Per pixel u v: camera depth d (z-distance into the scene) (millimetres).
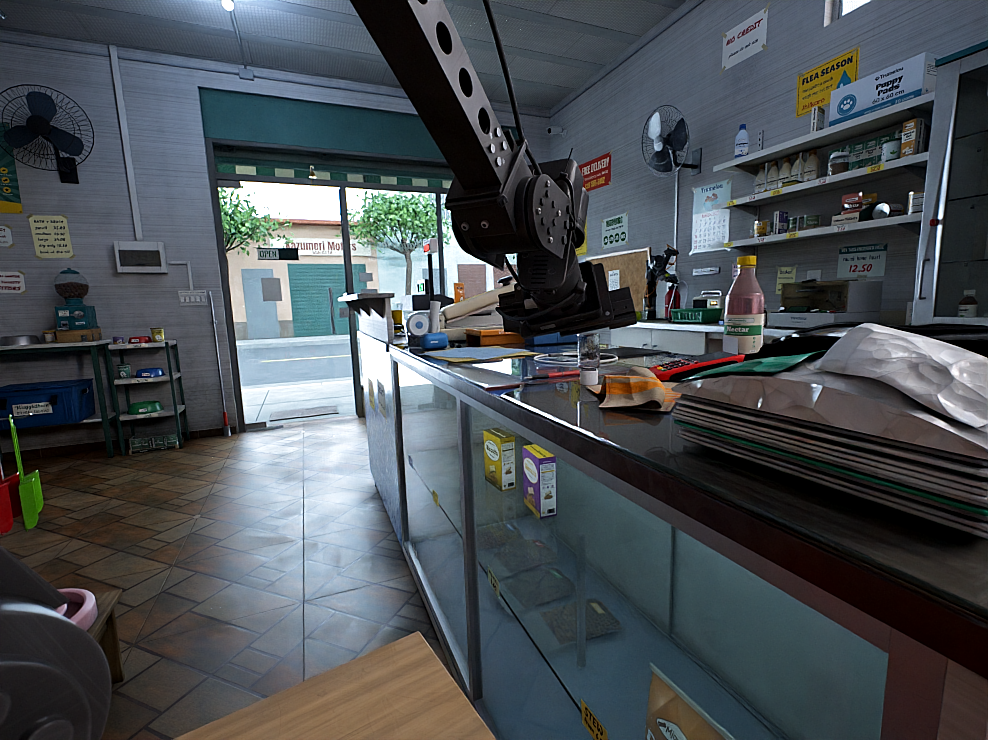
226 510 2495
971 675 223
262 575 1879
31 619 110
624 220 3832
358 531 2221
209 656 1449
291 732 272
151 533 2262
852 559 269
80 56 3328
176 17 3083
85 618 1188
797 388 344
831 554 276
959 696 228
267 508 2505
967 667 221
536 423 627
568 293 465
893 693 257
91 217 3463
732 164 2587
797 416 346
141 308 3650
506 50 3604
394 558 1976
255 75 3733
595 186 4160
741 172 2802
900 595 244
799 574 296
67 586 1843
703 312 2655
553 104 4637
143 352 3691
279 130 3902
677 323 2809
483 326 1786
